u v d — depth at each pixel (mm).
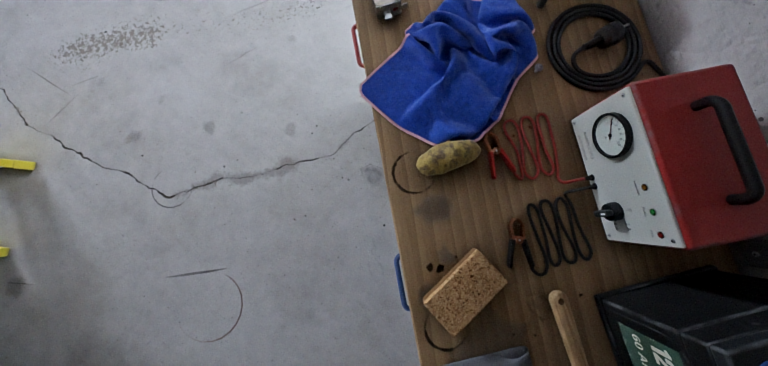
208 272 1238
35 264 1259
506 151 438
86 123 1362
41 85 1399
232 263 1242
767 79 339
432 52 454
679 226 293
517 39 451
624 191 352
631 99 317
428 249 417
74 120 1366
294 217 1267
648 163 310
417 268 413
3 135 1361
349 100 1352
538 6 471
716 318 284
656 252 410
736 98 310
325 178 1293
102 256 1259
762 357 233
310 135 1328
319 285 1219
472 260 385
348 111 1343
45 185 1317
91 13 1459
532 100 451
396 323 1187
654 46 461
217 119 1350
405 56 464
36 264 1259
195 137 1338
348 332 1186
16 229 1286
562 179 430
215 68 1393
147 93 1380
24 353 1200
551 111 447
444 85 438
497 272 382
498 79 440
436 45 434
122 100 1377
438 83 432
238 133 1337
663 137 305
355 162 1302
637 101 314
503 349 394
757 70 347
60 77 1404
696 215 291
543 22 472
